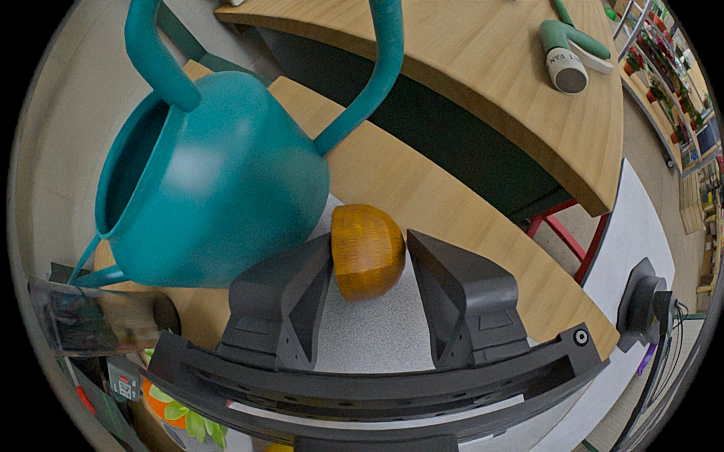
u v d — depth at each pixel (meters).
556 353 0.051
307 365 0.088
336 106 0.201
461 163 0.342
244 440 0.148
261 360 0.057
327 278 0.124
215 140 0.082
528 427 0.121
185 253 0.086
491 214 0.169
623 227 0.285
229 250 0.110
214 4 0.263
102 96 0.169
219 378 0.051
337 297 0.170
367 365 0.158
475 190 0.383
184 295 0.188
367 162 0.188
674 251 0.650
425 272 0.121
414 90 0.262
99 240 0.086
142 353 0.183
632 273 0.254
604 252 0.288
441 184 0.178
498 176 0.295
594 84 0.156
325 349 0.163
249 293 0.070
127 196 0.120
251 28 0.391
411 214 0.177
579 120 0.152
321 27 0.209
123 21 0.102
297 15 0.215
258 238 0.124
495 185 0.320
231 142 0.086
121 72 0.184
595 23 0.175
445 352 0.084
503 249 0.163
